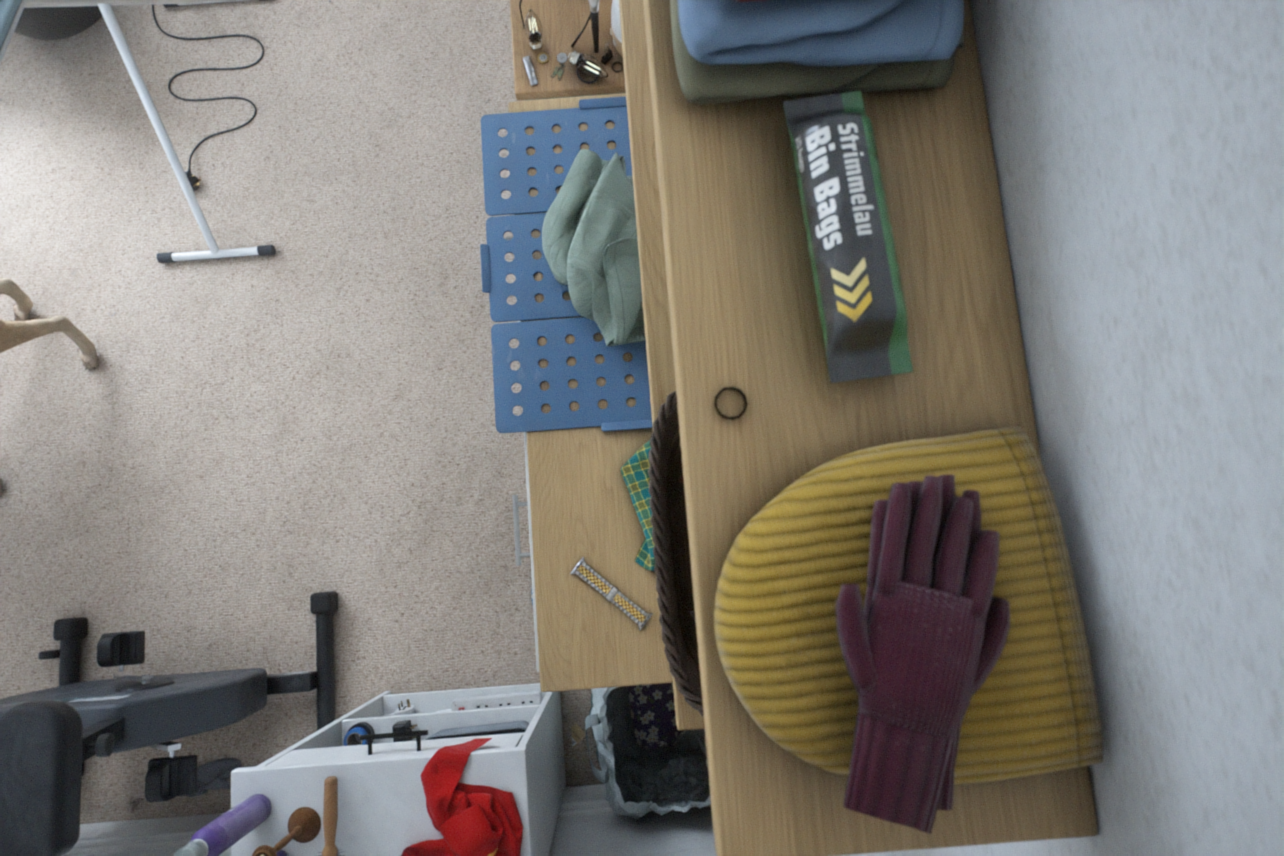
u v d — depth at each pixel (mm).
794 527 397
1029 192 433
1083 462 401
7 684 1960
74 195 2153
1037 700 382
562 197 1131
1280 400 280
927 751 351
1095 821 408
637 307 1119
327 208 2142
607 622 1129
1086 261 387
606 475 1161
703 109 469
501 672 1955
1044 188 418
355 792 1192
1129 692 378
